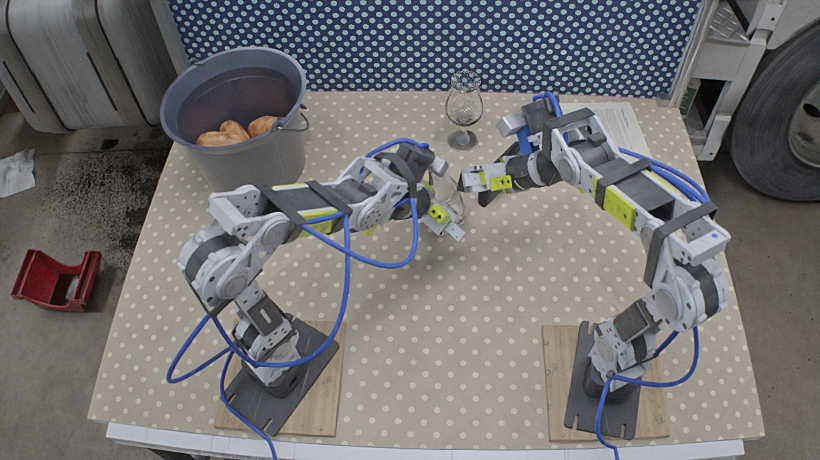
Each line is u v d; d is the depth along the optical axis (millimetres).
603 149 795
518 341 1076
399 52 1367
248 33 1325
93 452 1681
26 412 1749
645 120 1399
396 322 1106
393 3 1252
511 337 1081
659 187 720
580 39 1306
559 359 1039
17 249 2154
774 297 1943
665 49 1307
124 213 2242
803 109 1794
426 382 1036
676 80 1370
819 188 2071
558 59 1360
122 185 2330
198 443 975
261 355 882
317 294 1144
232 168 1152
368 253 1196
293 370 975
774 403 1714
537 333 1084
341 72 1423
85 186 2334
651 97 1438
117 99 1792
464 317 1108
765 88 1685
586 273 1155
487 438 973
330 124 1411
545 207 1251
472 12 1263
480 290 1140
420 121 1408
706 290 652
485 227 1225
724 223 2139
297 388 1010
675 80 1370
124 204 2270
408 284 1152
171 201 1289
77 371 1846
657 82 1395
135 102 1811
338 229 815
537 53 1349
